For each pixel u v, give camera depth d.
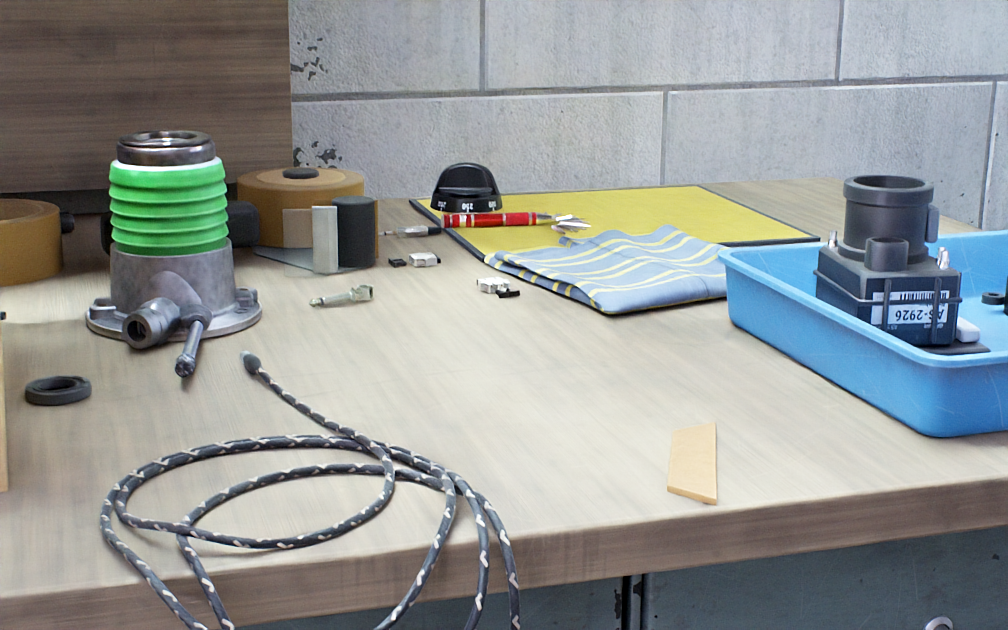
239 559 0.643
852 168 1.590
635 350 0.952
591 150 1.494
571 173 1.494
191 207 0.961
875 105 1.578
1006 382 0.793
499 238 1.251
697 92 1.513
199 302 0.975
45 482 0.726
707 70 1.508
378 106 1.416
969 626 0.813
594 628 0.740
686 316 1.033
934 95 1.596
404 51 1.409
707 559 0.707
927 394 0.787
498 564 0.673
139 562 0.626
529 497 0.713
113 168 0.966
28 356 0.927
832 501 0.720
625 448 0.779
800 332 0.913
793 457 0.769
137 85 1.297
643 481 0.735
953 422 0.791
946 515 0.743
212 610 0.637
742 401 0.856
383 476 0.738
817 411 0.840
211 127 1.326
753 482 0.735
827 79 1.552
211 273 0.978
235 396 0.855
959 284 0.915
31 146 1.284
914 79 1.587
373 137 1.423
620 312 1.027
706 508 0.702
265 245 1.217
